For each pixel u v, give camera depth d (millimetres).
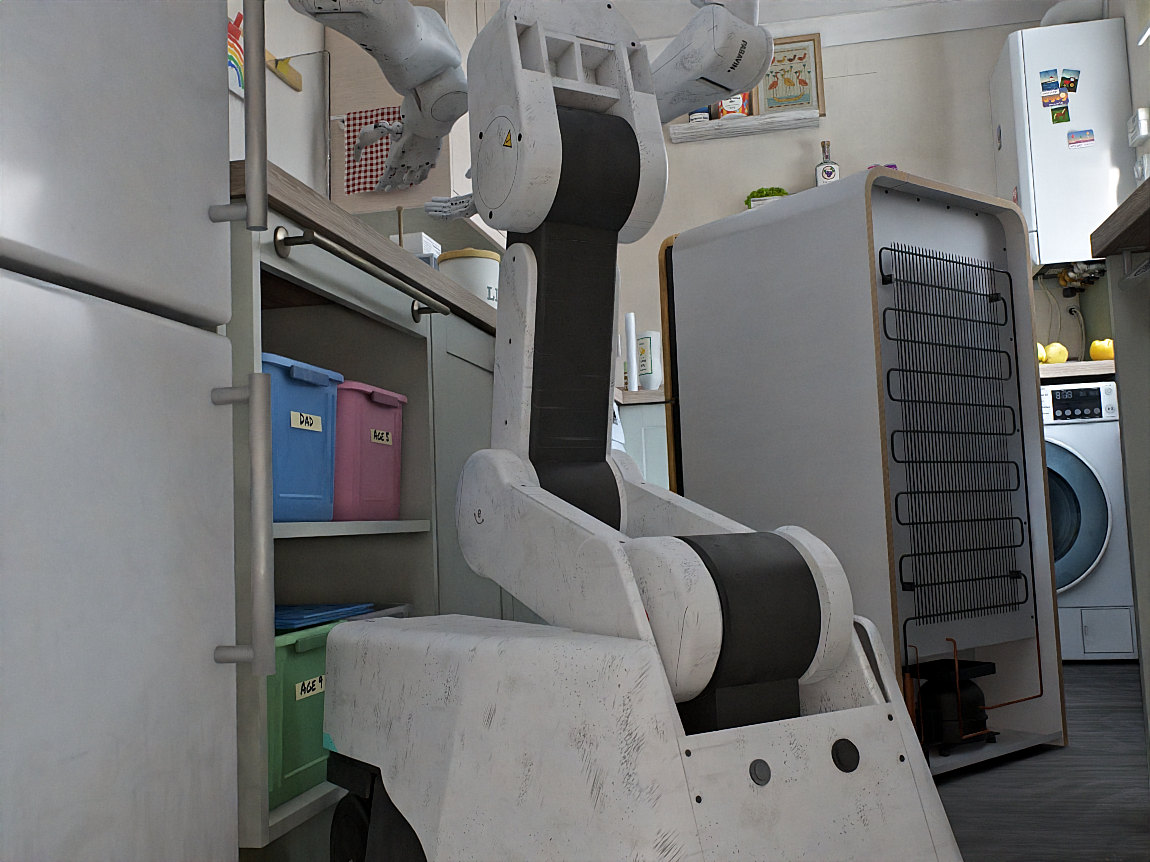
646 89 1370
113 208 969
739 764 948
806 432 2035
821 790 978
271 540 1093
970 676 2086
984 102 4050
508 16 1281
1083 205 3496
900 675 1878
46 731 847
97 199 948
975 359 2152
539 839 954
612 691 949
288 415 1347
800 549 1082
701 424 2253
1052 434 3340
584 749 950
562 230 1308
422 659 1118
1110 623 3266
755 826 931
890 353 2015
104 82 967
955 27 4084
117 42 989
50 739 851
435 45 1403
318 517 1423
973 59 4070
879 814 998
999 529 2184
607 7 1374
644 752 922
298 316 1857
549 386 1318
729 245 2201
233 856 1103
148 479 998
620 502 1343
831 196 2004
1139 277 1597
